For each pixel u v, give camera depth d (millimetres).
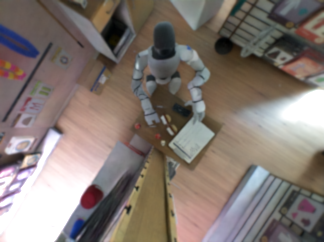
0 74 1075
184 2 1774
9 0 973
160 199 435
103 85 2012
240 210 1732
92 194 1070
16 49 1084
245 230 1580
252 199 1724
